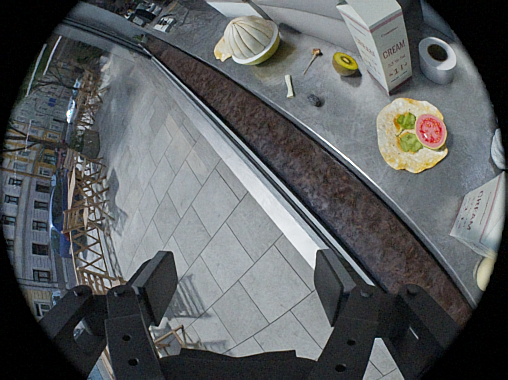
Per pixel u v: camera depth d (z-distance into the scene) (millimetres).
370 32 208
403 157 320
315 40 456
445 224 262
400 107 327
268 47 476
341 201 886
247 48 472
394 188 328
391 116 337
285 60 501
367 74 374
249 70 569
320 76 439
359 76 385
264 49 482
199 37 843
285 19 455
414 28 301
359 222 827
